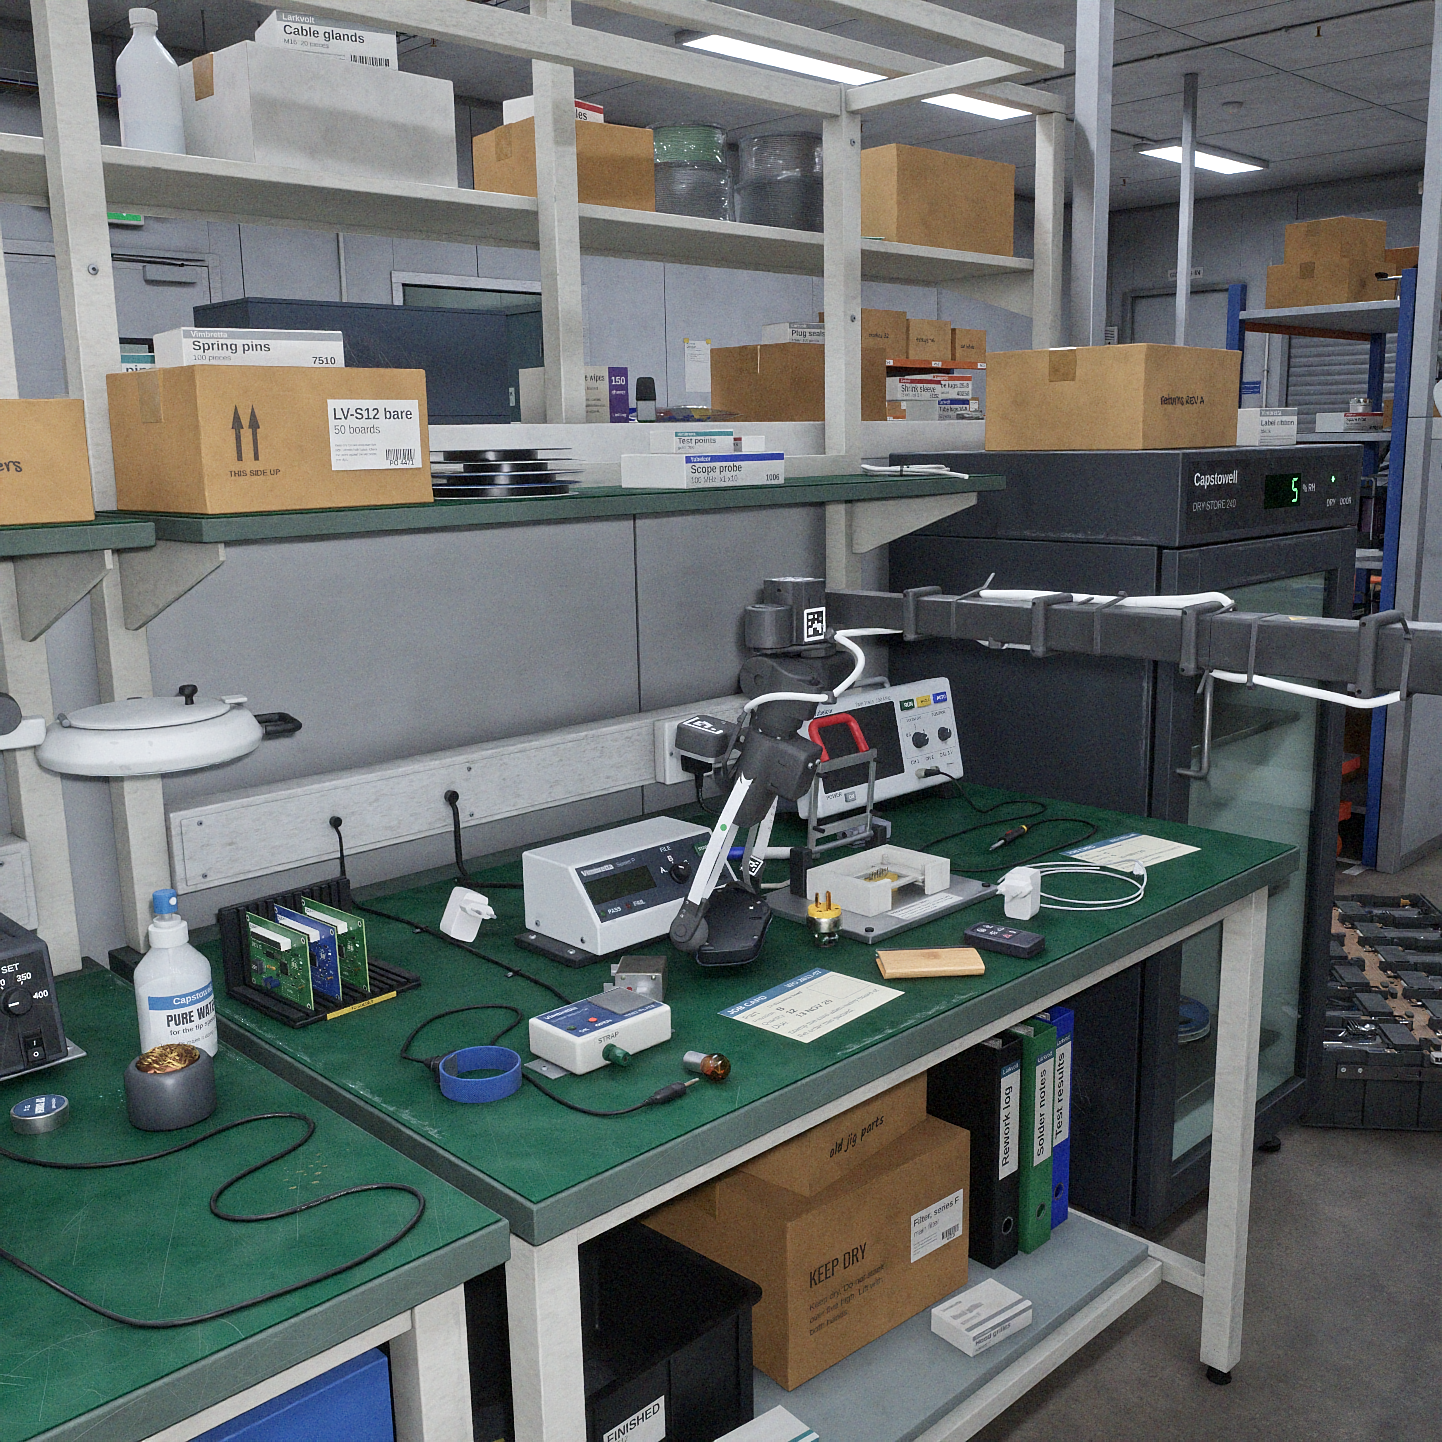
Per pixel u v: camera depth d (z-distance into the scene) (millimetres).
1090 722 2099
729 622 2141
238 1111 1141
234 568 1591
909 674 2329
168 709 1273
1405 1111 2647
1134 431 2077
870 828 1692
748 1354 1609
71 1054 1246
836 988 1372
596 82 7023
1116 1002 2139
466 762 1749
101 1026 1313
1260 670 1090
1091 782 2113
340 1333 893
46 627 1334
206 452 1261
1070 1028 1993
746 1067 1204
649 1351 1754
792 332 2455
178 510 1306
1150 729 2033
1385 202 9960
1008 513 2147
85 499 1189
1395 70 7039
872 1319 1776
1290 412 2350
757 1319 1720
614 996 1269
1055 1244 1992
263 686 1633
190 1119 1113
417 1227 967
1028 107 2613
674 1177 1086
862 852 1664
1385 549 4062
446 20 1620
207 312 1755
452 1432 1004
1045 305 2723
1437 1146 2586
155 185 1679
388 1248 942
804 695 1322
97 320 1394
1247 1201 1909
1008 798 2073
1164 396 2104
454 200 1840
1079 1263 1945
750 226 2207
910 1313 1829
